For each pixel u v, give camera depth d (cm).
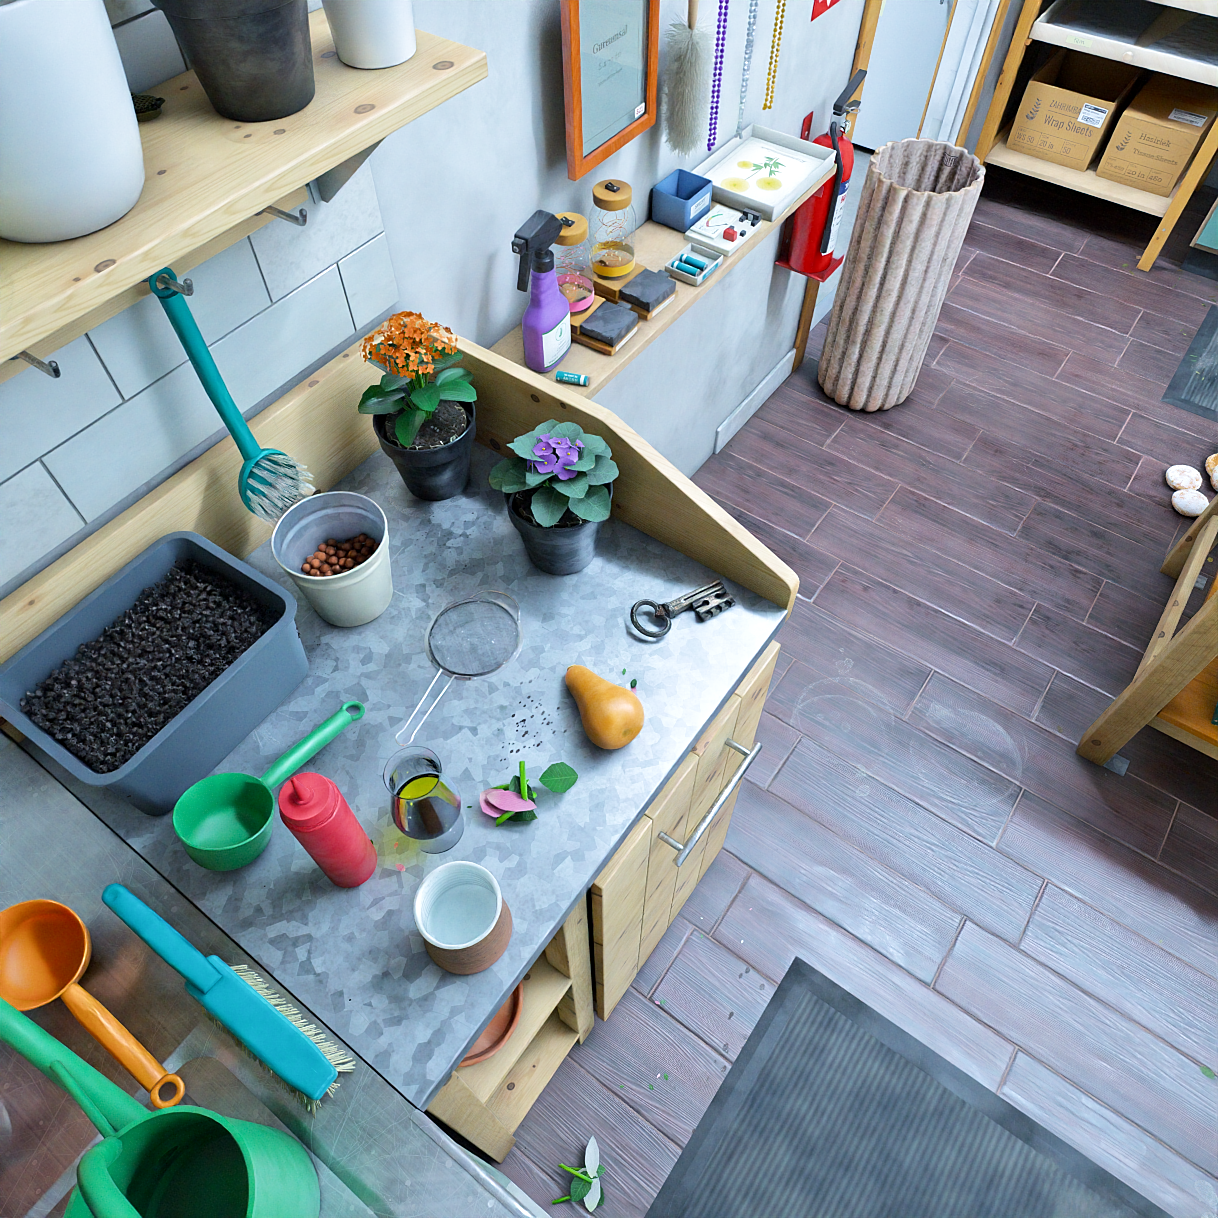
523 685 103.0
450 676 103.7
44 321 61.1
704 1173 150.9
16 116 56.2
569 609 109.2
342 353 113.0
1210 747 175.0
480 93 112.4
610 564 113.2
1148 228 313.0
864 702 203.9
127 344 88.8
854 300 235.0
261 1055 75.3
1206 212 318.5
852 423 257.1
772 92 164.3
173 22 68.8
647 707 101.2
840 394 256.6
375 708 101.4
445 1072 80.0
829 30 183.1
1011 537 231.9
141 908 81.3
